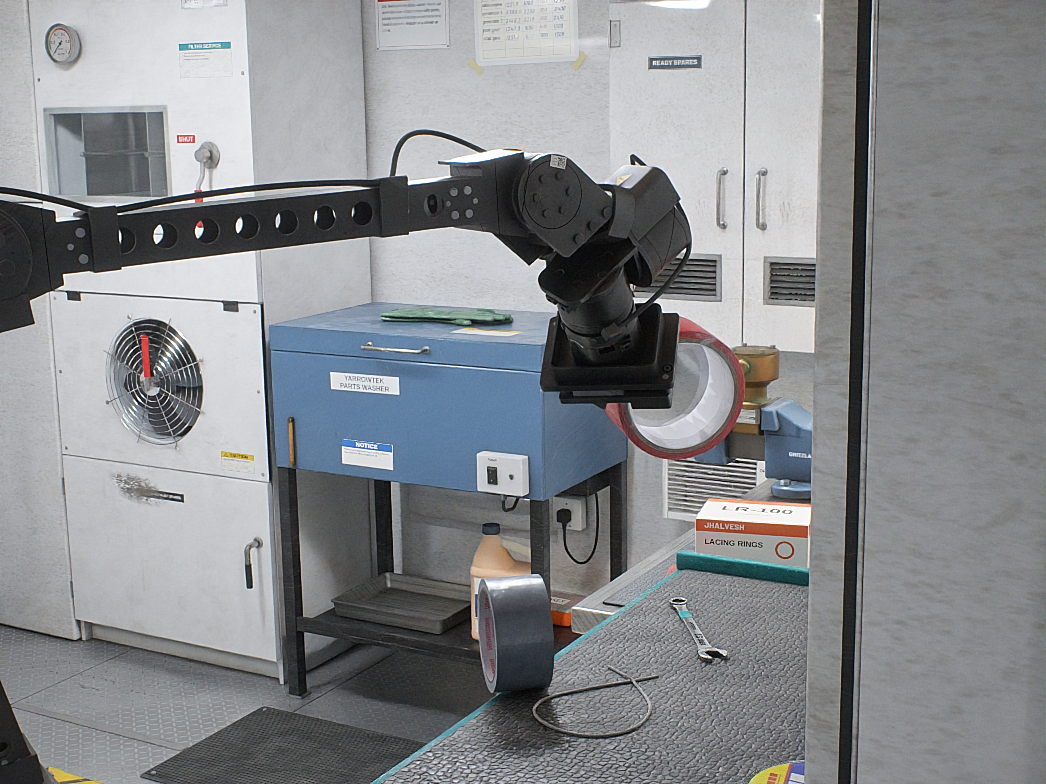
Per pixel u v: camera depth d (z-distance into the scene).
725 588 1.672
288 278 3.867
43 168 4.058
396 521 4.305
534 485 3.421
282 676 3.982
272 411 3.853
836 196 0.798
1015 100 0.687
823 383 0.820
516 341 3.397
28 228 0.883
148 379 3.977
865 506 0.758
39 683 4.016
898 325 0.732
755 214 3.312
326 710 3.813
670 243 1.116
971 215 0.706
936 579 0.745
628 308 1.118
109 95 3.896
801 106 3.218
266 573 3.917
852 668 0.780
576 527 3.968
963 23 0.692
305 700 3.878
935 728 0.759
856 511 0.764
